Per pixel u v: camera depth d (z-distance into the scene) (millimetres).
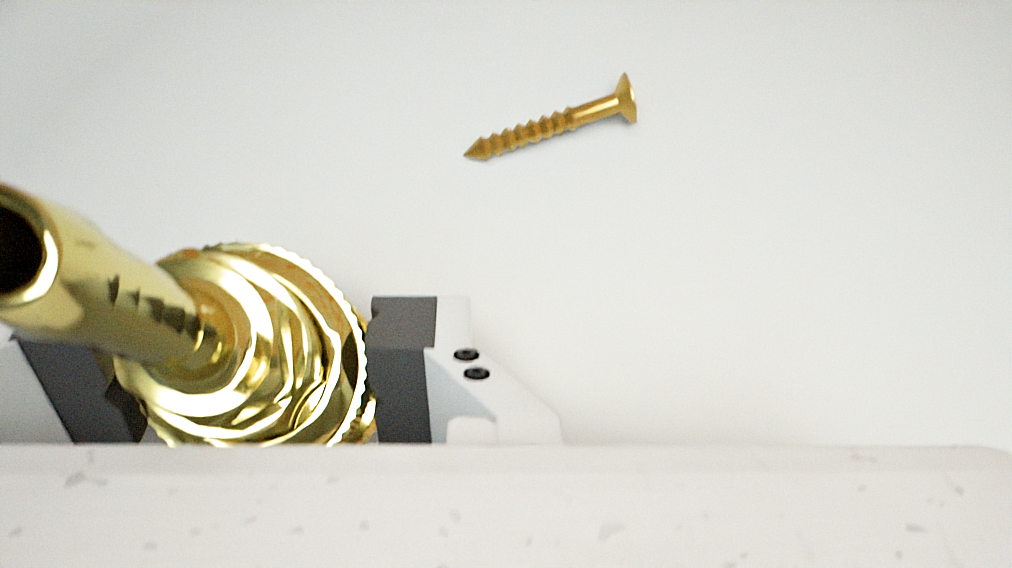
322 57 122
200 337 78
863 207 134
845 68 131
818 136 132
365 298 127
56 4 117
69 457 68
